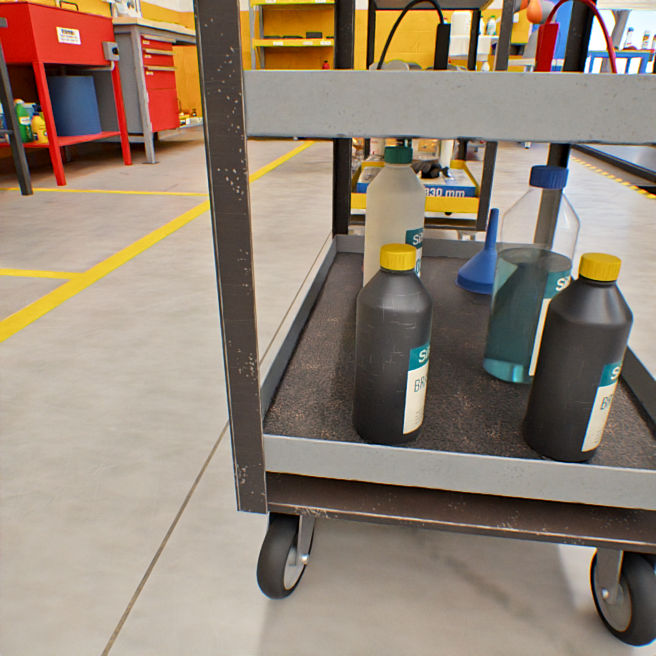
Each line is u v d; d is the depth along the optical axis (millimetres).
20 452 817
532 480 468
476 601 587
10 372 1040
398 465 482
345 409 597
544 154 4254
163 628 555
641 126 338
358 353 517
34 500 723
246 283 423
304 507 522
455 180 1598
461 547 657
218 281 426
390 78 348
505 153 4280
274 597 557
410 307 474
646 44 5554
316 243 1874
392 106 356
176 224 2108
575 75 332
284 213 2290
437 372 673
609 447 536
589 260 455
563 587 603
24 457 806
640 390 620
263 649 536
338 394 625
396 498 533
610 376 473
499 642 543
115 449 826
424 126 358
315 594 595
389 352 490
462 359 705
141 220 2167
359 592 598
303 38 5390
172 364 1075
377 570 625
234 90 362
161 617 567
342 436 551
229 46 351
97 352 1120
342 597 592
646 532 492
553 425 503
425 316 484
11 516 696
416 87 348
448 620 566
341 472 495
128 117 3560
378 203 732
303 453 492
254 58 5162
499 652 533
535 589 601
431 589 601
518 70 5228
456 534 676
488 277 920
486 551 651
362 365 514
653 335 1212
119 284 1491
